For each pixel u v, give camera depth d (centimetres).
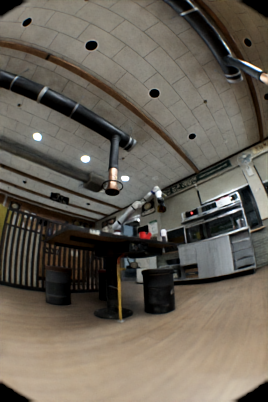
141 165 330.0
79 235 89.5
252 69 55.6
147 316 94.7
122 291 228.7
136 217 491.5
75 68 121.2
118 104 190.4
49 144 246.4
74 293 182.3
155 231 404.4
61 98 140.9
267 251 176.1
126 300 158.4
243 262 201.0
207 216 291.1
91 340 50.1
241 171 260.9
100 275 173.1
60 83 141.4
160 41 96.3
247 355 13.8
